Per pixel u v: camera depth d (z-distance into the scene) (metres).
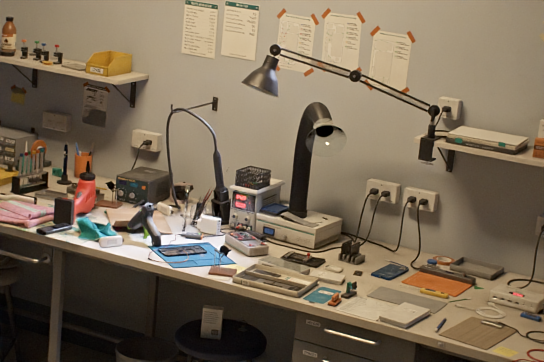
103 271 5.519
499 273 4.603
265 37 4.954
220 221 4.766
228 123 5.100
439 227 4.759
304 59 4.893
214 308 4.505
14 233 4.642
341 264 4.563
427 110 4.488
